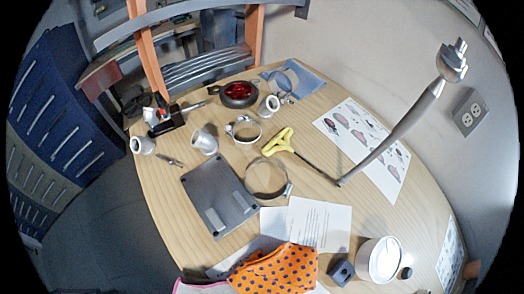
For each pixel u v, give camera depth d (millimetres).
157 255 773
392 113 363
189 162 277
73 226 622
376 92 377
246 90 370
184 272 171
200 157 285
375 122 380
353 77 417
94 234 692
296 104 384
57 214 533
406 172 293
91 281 392
